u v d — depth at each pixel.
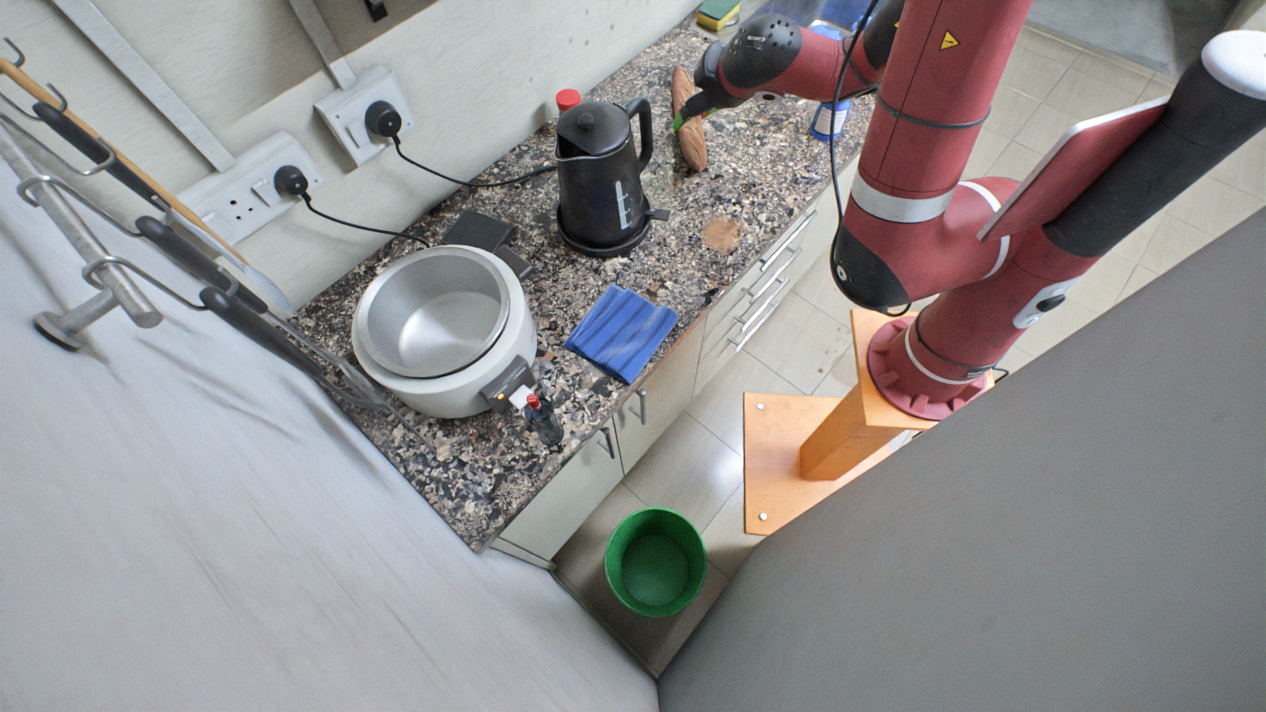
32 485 0.180
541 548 1.220
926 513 0.393
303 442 0.505
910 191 0.552
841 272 0.693
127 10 0.559
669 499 1.579
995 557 0.258
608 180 0.839
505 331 0.754
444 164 0.998
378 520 0.491
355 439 0.738
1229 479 0.164
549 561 1.424
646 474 1.614
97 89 0.578
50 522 0.173
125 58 0.570
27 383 0.226
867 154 0.567
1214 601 0.140
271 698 0.188
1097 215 0.563
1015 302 0.700
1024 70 2.391
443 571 0.529
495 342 0.760
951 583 0.280
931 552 0.334
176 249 0.386
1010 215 0.566
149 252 0.658
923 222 0.584
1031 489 0.274
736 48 0.765
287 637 0.226
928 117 0.494
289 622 0.236
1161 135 0.484
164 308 0.500
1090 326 0.360
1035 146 2.181
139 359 0.347
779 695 0.404
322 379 0.457
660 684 1.200
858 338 1.006
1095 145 0.491
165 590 0.190
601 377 0.867
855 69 0.746
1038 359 0.410
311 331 0.919
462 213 1.007
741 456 1.634
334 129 0.767
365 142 0.809
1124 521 0.193
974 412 0.466
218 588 0.215
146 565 0.192
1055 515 0.237
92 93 0.577
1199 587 0.147
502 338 0.749
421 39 0.821
